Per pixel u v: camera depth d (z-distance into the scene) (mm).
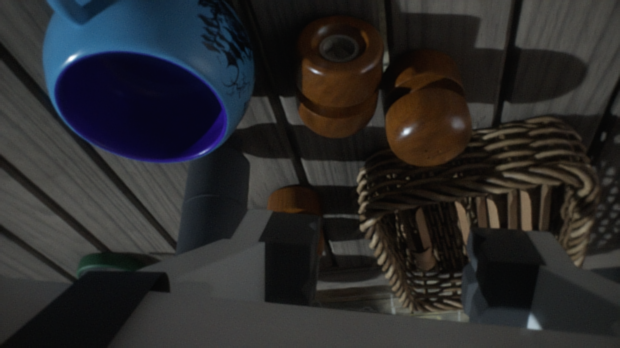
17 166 413
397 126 293
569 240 454
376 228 398
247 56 268
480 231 97
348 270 585
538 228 471
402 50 314
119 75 317
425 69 300
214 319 52
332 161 410
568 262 86
